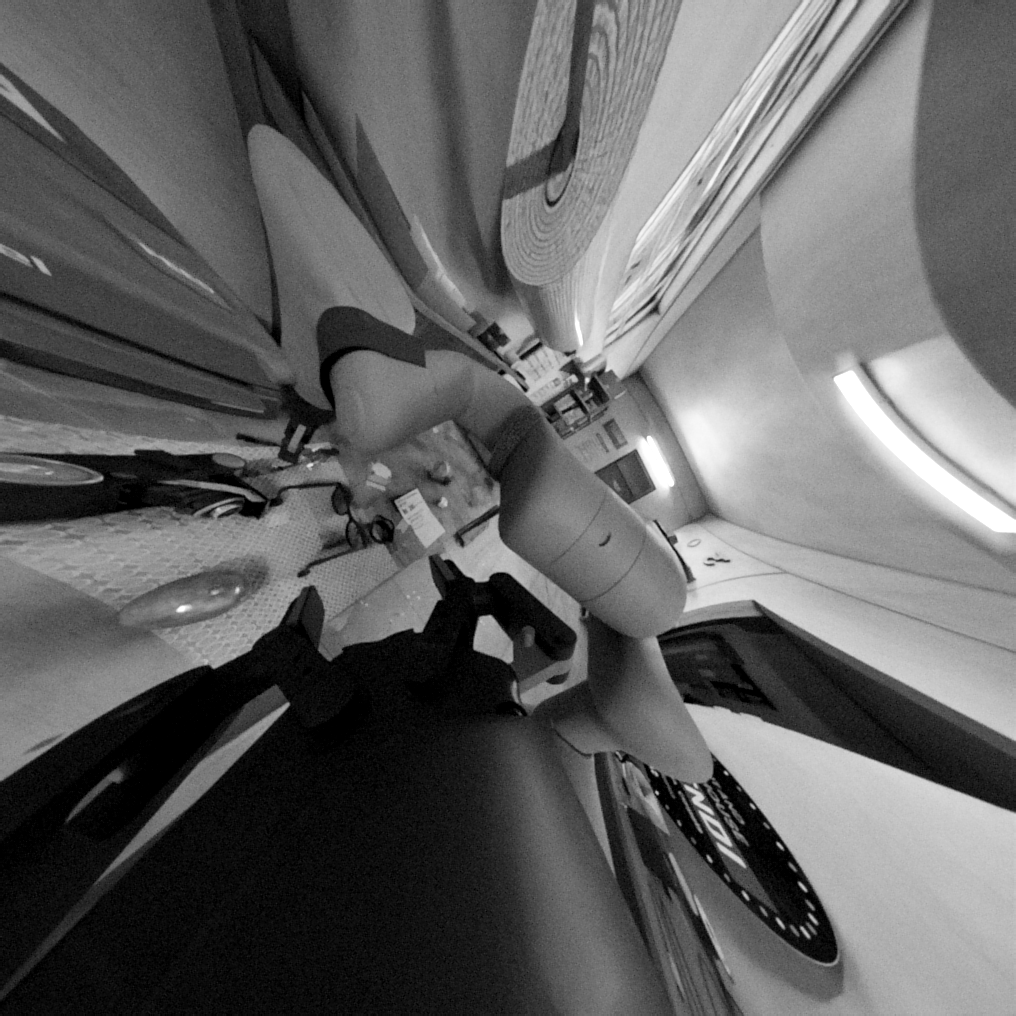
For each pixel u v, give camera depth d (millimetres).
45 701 206
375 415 136
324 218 111
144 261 264
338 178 355
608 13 401
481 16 427
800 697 4513
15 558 222
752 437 2193
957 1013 1211
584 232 433
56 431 261
